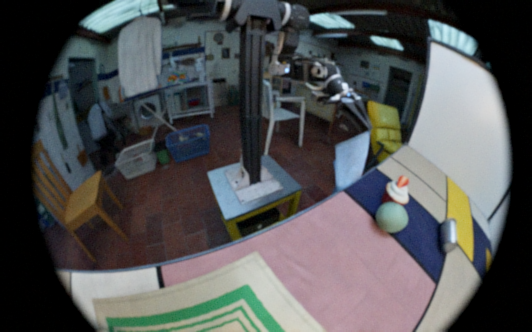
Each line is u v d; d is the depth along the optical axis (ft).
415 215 0.776
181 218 3.221
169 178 4.366
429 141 1.508
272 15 0.906
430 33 2.345
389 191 0.837
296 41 1.291
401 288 0.384
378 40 8.483
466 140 0.791
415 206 0.851
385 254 0.587
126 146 6.173
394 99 15.460
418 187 1.046
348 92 0.945
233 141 6.584
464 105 0.667
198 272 0.527
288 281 0.536
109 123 4.265
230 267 0.575
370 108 4.235
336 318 0.359
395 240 0.647
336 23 8.017
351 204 0.920
